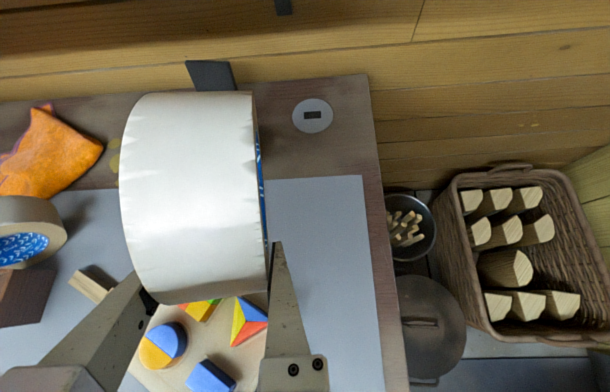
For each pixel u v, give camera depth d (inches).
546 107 24.67
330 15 15.47
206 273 4.36
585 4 15.34
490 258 37.56
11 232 13.48
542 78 21.15
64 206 17.56
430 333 28.80
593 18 16.20
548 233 32.79
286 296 4.43
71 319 14.96
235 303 13.37
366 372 13.04
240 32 16.32
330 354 13.43
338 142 17.84
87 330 3.78
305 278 14.82
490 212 35.74
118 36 16.31
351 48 17.84
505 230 33.29
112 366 3.86
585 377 34.96
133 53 17.52
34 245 15.80
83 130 19.79
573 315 30.18
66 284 15.69
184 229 3.98
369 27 16.28
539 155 34.56
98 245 16.41
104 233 16.66
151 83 20.15
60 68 18.51
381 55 18.34
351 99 19.01
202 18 15.39
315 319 14.05
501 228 33.65
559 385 34.86
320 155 17.58
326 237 15.55
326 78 19.86
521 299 31.13
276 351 3.62
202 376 12.07
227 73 15.72
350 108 18.74
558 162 37.08
